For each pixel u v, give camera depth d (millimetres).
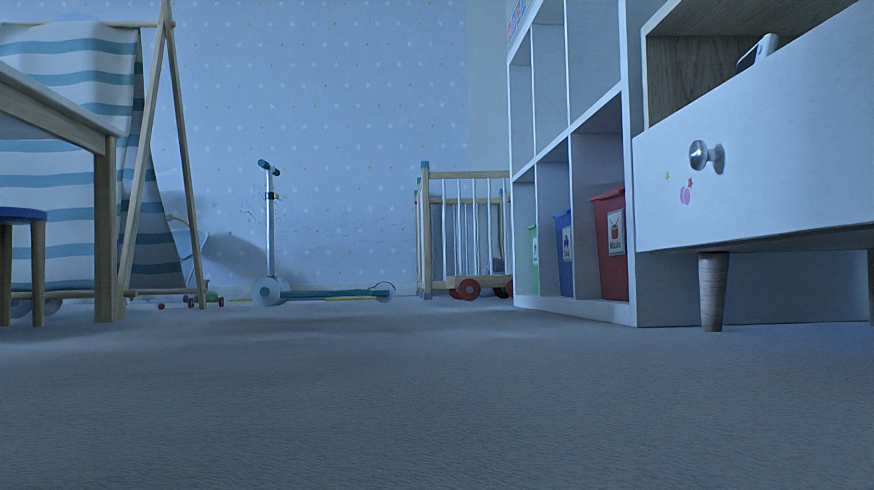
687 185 941
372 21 4885
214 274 4751
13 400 552
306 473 316
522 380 595
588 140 1601
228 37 4827
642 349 828
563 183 1983
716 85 1148
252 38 4835
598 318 1400
